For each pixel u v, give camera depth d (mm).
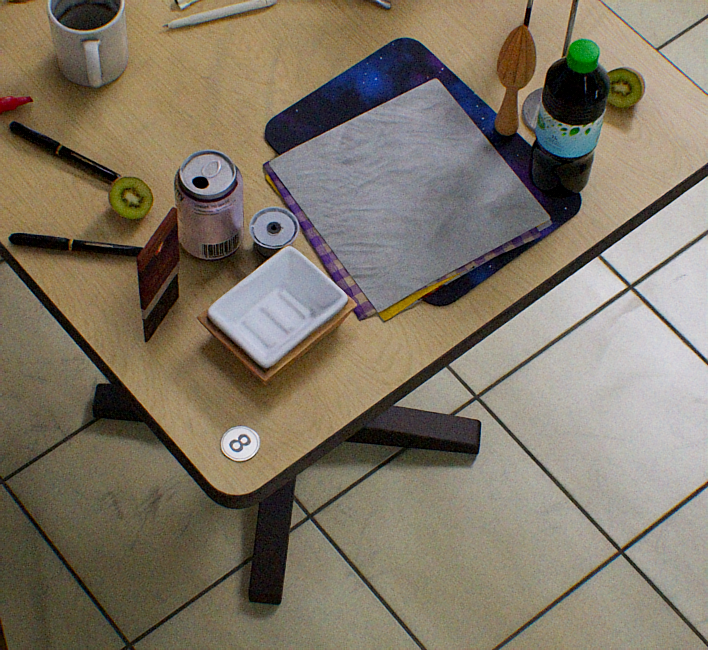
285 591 2509
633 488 2603
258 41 2042
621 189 1954
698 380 2696
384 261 1890
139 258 1712
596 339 2727
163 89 2004
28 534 2541
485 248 1901
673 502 2594
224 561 2529
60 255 1892
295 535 2552
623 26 2068
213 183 1806
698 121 2003
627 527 2572
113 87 2004
